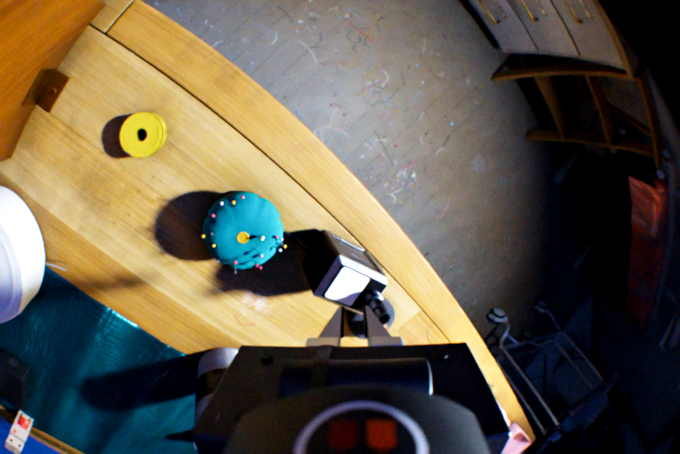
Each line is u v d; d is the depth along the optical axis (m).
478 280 1.598
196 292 0.349
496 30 0.753
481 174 1.259
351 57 0.958
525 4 0.477
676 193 0.428
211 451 0.116
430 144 1.169
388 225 0.334
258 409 0.069
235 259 0.286
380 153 1.178
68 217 0.280
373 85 1.024
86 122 0.234
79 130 0.236
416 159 1.202
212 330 0.379
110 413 0.448
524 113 1.088
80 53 0.194
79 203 0.275
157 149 0.253
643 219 0.661
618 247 1.035
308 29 0.887
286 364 0.136
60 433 0.478
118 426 0.468
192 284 0.343
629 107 0.540
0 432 0.791
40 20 0.114
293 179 0.299
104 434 0.481
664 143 0.384
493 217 1.391
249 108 0.255
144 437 0.490
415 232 1.388
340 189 0.307
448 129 1.136
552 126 1.119
